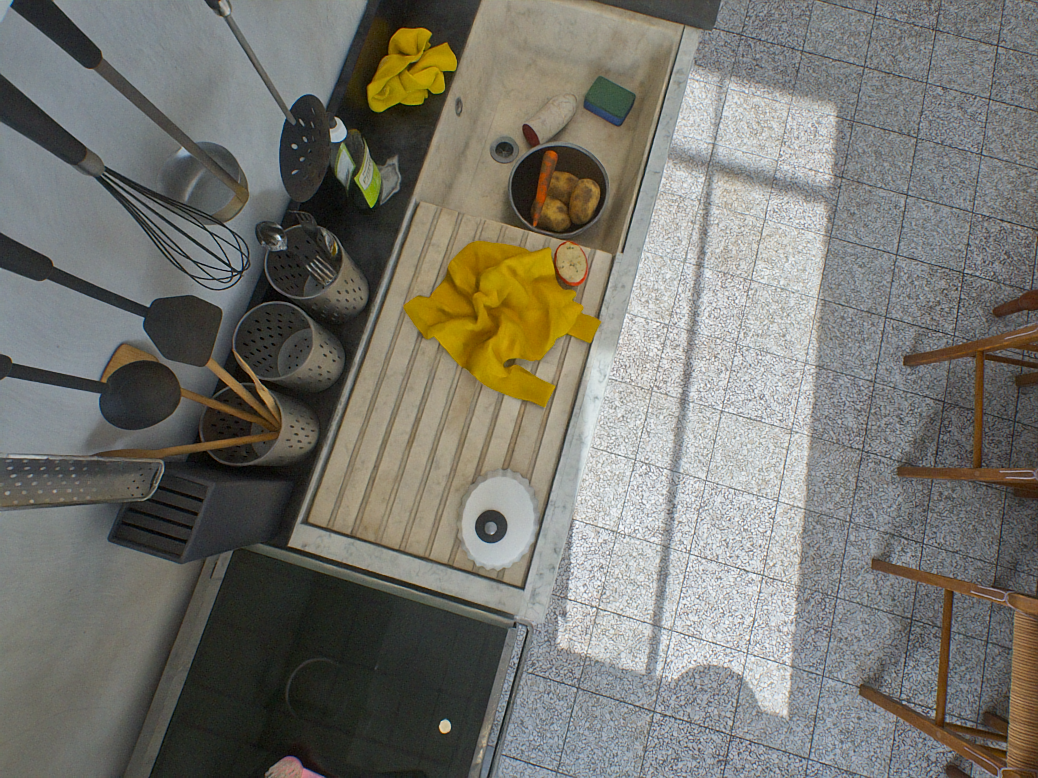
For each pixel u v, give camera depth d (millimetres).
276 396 720
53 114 434
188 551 591
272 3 652
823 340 1793
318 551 819
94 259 508
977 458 1482
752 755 1568
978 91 1968
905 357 1779
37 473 372
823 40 1998
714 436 1732
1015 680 1197
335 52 816
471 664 825
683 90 967
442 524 839
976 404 1514
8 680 549
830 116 1942
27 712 586
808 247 1851
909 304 1819
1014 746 1170
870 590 1654
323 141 552
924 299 1823
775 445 1729
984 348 1514
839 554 1672
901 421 1748
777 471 1715
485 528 785
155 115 411
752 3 2023
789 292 1822
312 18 737
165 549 594
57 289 480
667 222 1862
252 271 763
